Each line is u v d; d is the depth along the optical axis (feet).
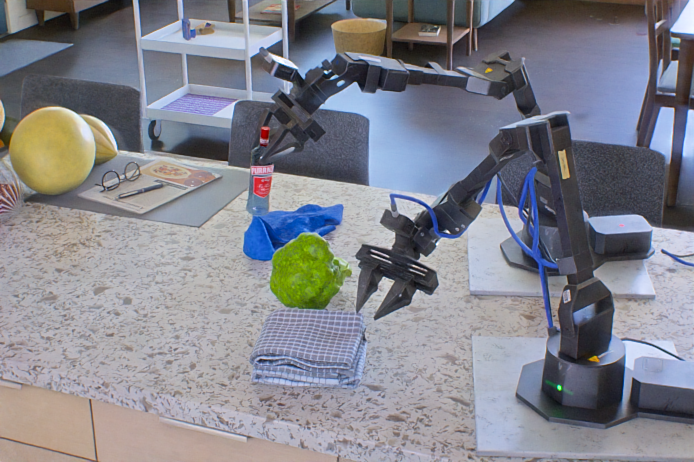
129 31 25.415
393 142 18.755
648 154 8.767
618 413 5.933
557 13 26.497
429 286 6.402
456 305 7.161
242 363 6.556
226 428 6.173
